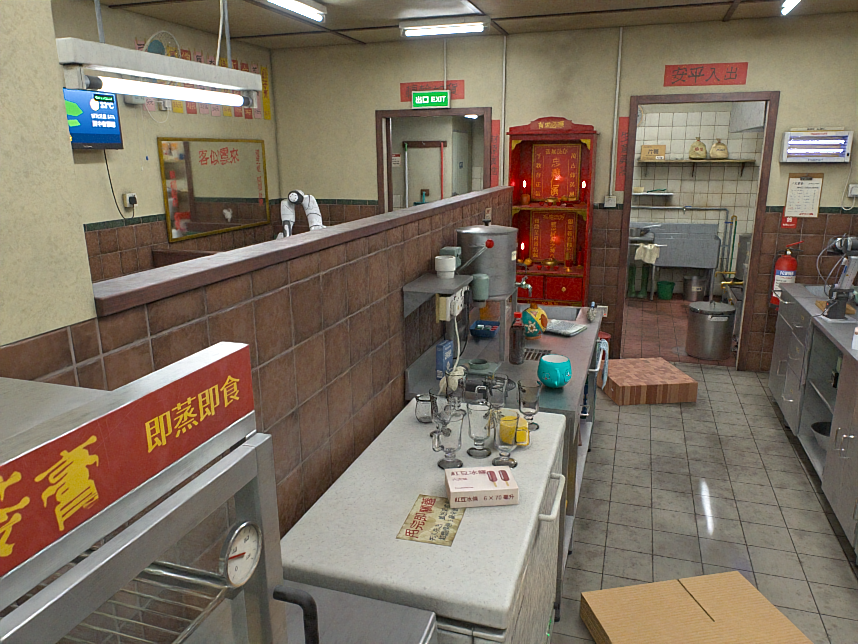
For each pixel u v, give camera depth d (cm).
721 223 752.9
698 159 726.3
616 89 486.3
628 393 441.2
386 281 209.7
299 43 537.1
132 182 424.2
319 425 171.2
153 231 445.8
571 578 264.2
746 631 220.2
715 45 460.7
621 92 487.3
